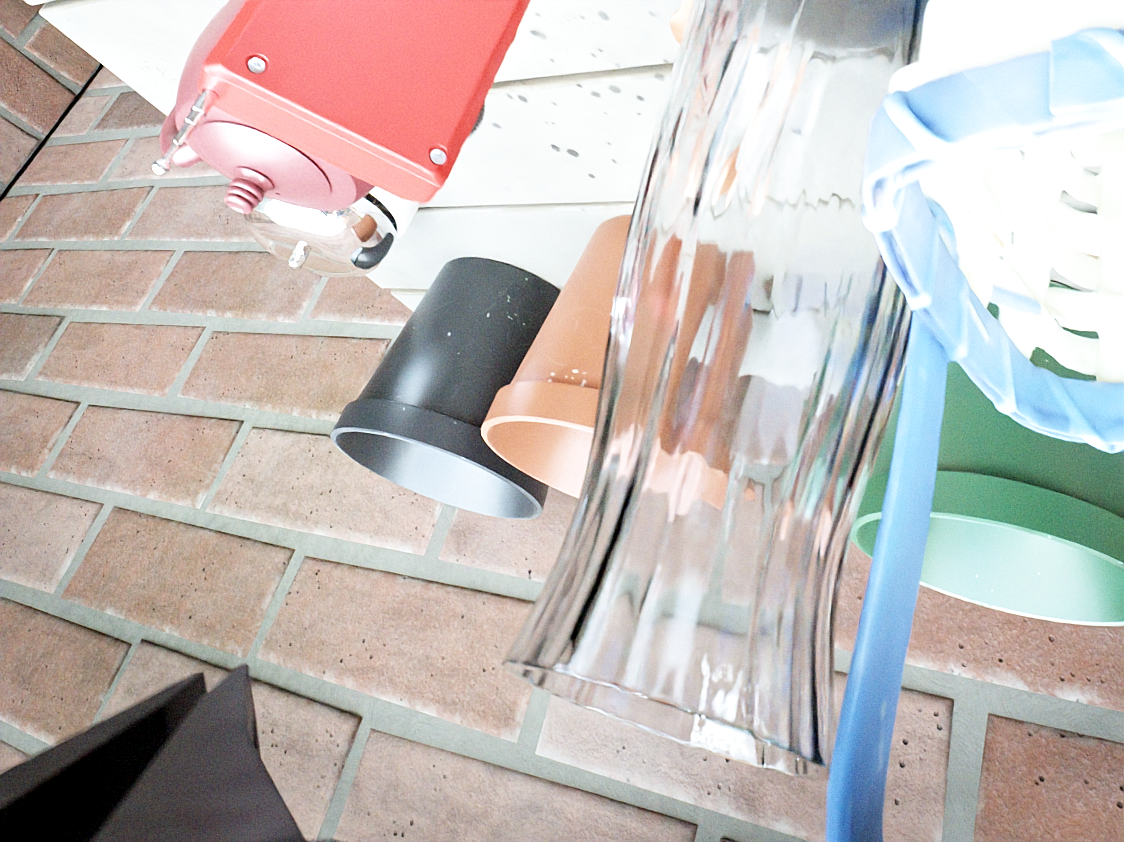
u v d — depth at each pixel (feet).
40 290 3.588
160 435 2.778
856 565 1.730
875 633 0.655
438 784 1.820
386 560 2.187
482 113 0.912
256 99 0.806
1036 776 1.440
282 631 2.183
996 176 0.864
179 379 2.914
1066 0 0.609
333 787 1.907
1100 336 0.913
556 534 2.035
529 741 1.801
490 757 1.814
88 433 2.932
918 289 0.719
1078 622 1.404
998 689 1.531
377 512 2.266
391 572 2.161
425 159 0.822
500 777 1.777
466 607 2.016
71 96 4.498
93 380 3.096
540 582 1.989
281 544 2.349
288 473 2.466
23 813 0.397
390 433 1.675
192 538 2.480
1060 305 0.924
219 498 2.518
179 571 2.431
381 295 2.732
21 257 3.800
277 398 2.664
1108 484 1.250
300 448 2.502
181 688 0.514
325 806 1.889
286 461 2.495
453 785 1.806
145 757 0.473
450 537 2.146
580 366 1.434
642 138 1.453
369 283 2.787
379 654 2.038
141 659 2.304
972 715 1.525
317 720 2.003
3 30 4.311
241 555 2.373
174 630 2.322
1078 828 1.383
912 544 0.704
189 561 2.436
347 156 0.838
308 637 2.142
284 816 0.335
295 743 1.993
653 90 1.356
